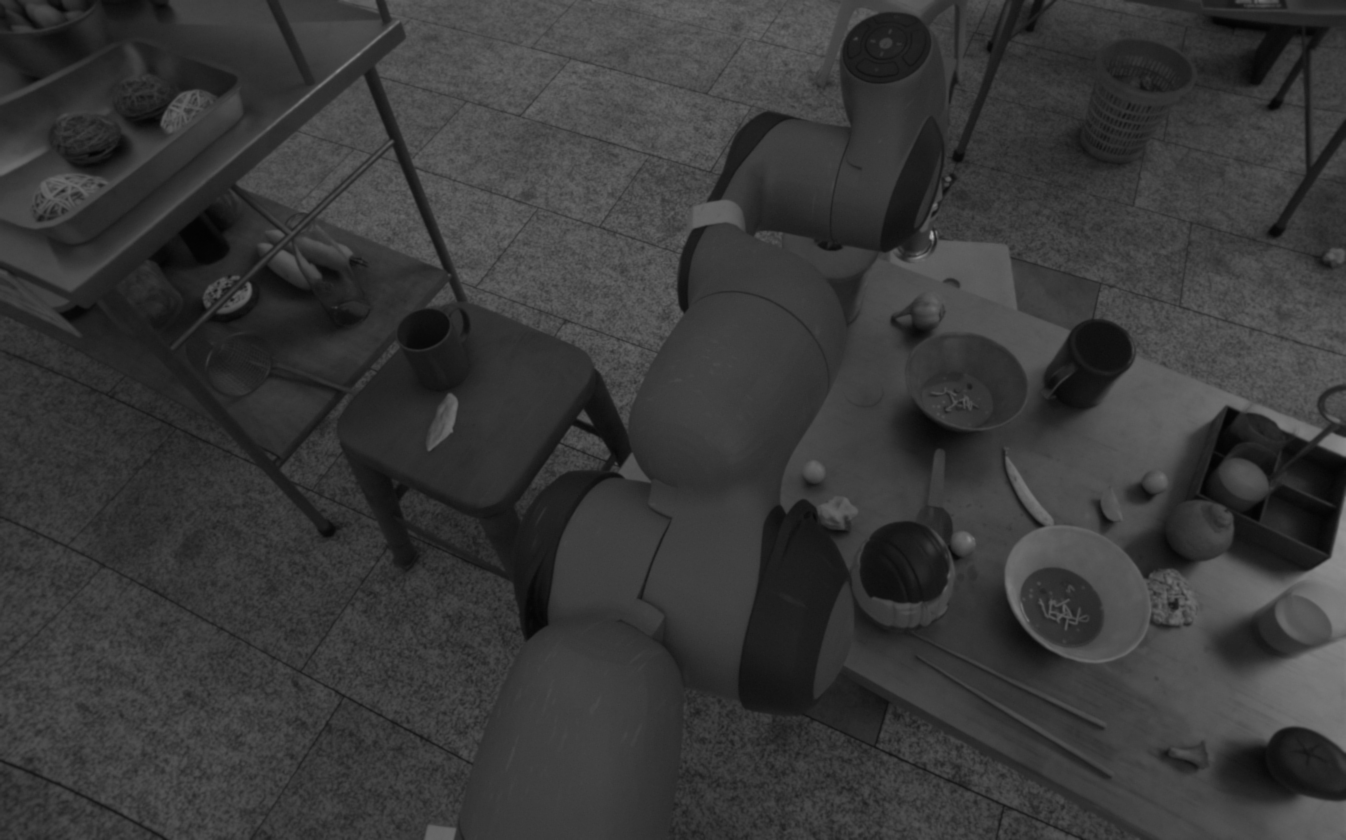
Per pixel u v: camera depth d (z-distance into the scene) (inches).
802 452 40.91
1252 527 37.05
